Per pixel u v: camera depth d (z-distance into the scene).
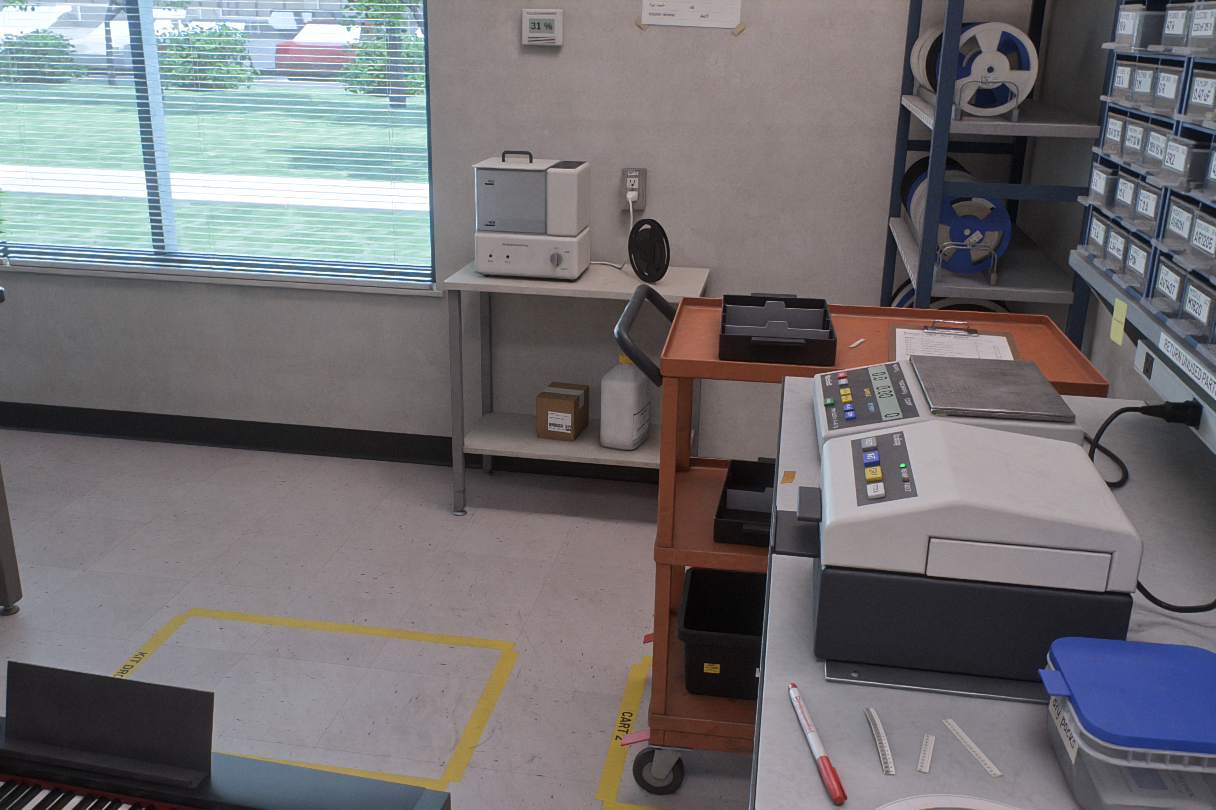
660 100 3.269
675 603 2.480
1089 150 2.428
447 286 3.146
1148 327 1.236
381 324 3.638
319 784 2.025
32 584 2.924
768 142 3.255
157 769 2.049
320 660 2.607
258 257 3.763
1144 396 1.939
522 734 2.353
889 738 0.871
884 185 3.239
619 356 3.302
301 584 2.952
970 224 2.355
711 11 3.168
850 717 0.896
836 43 3.140
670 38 3.210
